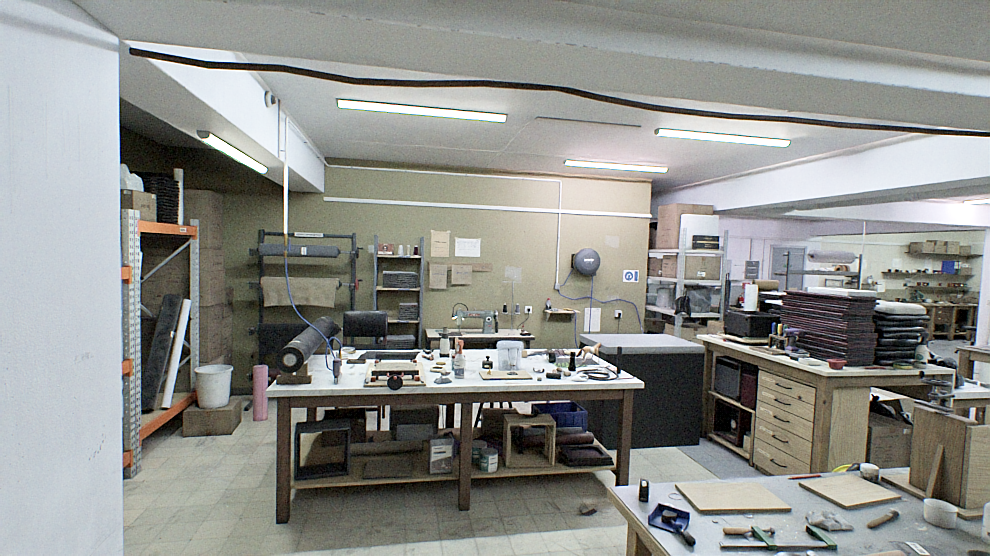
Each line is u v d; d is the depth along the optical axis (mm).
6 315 1074
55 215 1219
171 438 4177
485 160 5353
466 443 3139
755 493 1816
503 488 3487
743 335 4199
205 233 4563
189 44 1515
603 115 3501
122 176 3886
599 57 1509
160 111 2297
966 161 3336
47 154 1187
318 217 5478
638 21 1464
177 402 4206
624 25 1457
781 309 3980
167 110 2275
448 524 3003
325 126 4090
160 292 4519
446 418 4092
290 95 3283
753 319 4132
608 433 4221
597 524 3059
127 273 3337
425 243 5728
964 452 1746
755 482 1940
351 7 1305
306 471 3181
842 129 3654
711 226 5804
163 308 4236
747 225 10843
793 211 6711
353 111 3615
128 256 3352
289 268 5451
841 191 4277
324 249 5045
